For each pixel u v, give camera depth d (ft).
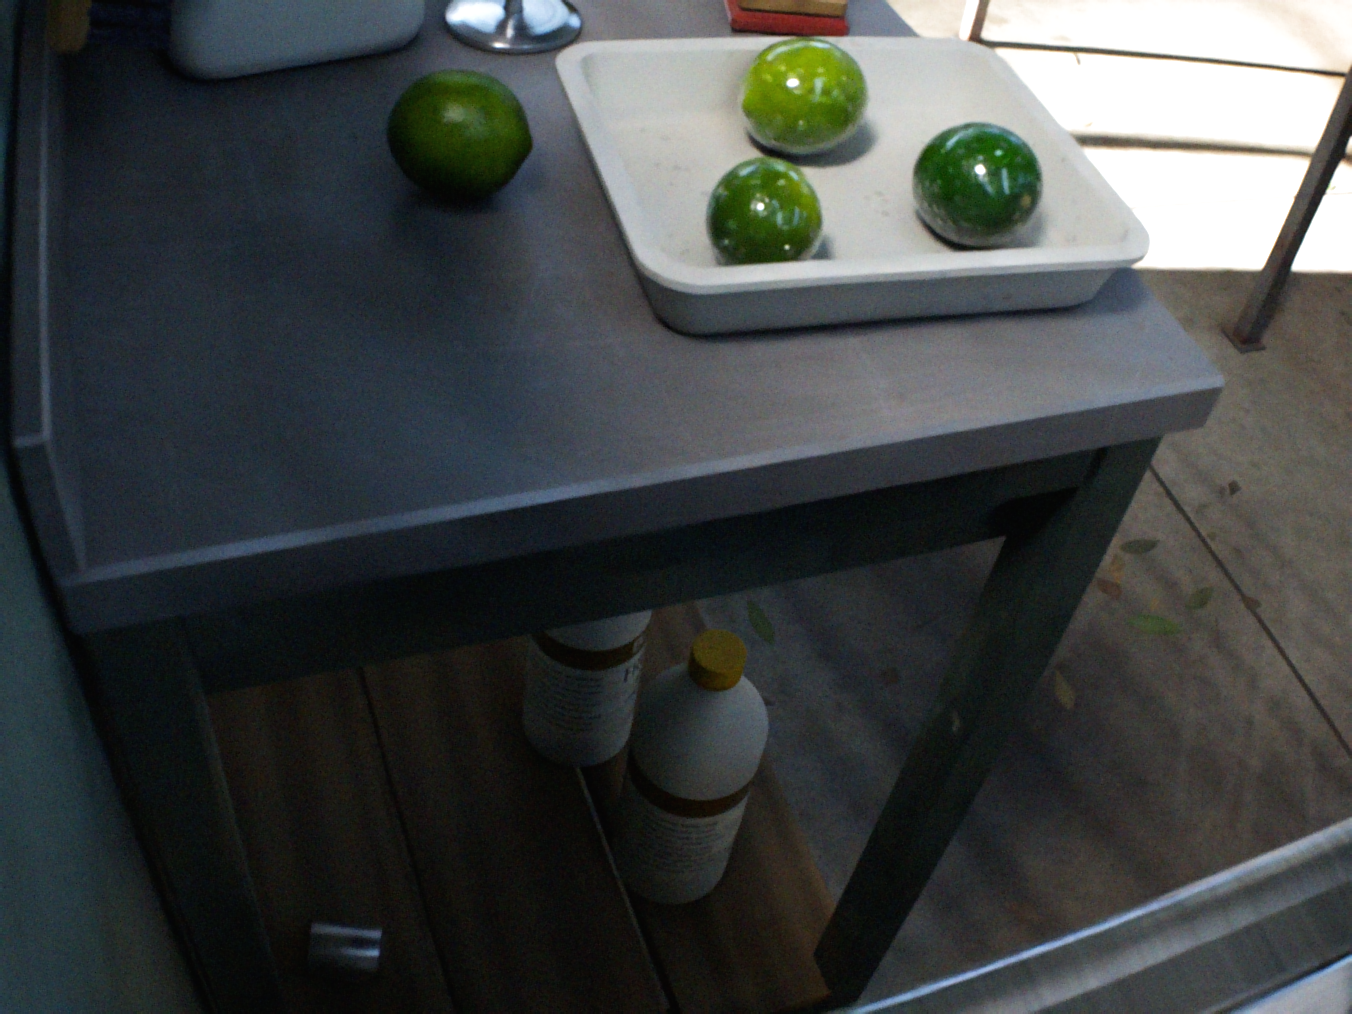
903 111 2.103
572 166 1.928
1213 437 5.964
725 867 3.319
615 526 1.566
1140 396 1.736
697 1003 3.063
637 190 1.881
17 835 0.944
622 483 1.523
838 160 1.995
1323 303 6.848
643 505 1.555
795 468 1.598
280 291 1.675
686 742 2.779
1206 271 6.882
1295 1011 1.181
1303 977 1.111
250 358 1.587
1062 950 1.104
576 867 3.275
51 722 1.239
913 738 4.681
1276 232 7.270
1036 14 8.769
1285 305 6.777
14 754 1.006
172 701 1.568
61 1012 0.941
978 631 2.235
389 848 3.250
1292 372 6.384
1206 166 7.662
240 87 1.995
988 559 5.295
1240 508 5.665
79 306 1.619
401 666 3.620
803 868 3.338
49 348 1.302
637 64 1.946
